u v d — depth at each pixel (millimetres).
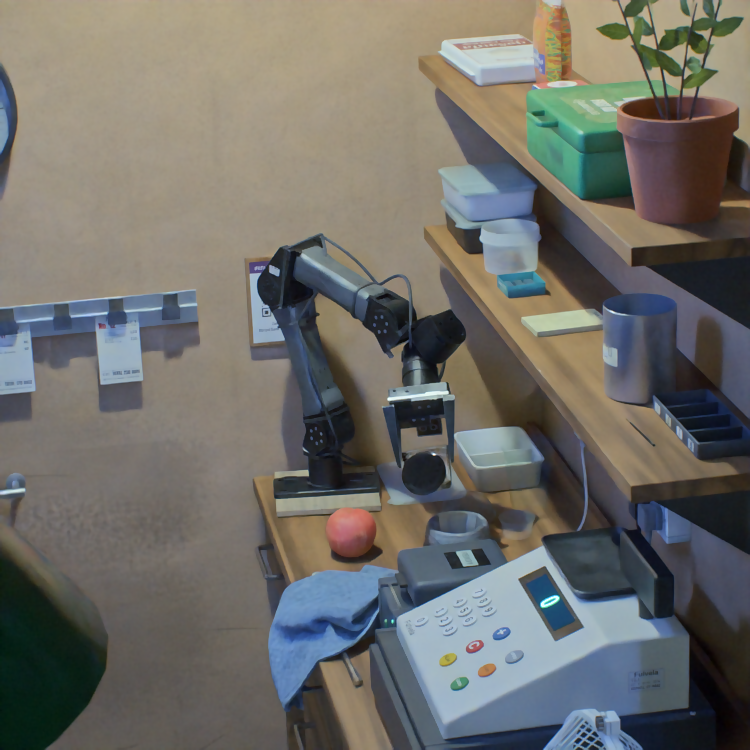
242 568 3941
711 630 3066
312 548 3557
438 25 3689
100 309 3717
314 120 3700
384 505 3718
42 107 3605
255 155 3700
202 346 3791
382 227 3785
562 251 3581
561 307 3293
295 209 3744
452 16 3688
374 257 3799
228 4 3609
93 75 3604
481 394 3921
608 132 2698
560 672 2728
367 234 3783
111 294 3730
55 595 745
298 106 3687
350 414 3716
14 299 3700
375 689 3003
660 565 2726
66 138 3629
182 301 3740
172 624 3950
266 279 3664
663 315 2843
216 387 3820
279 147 3704
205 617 3958
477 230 3568
